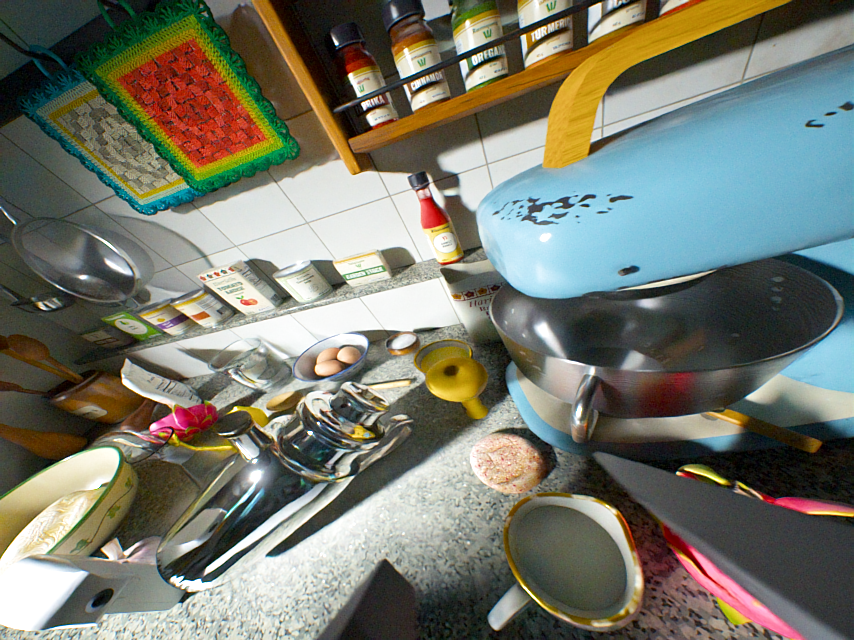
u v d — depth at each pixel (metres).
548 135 0.149
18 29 0.307
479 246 0.500
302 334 0.590
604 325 0.337
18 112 0.357
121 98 0.321
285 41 0.250
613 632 0.188
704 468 0.153
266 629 0.245
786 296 0.198
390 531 0.281
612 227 0.118
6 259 0.533
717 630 0.177
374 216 0.461
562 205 0.123
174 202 0.415
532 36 0.270
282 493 0.230
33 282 0.574
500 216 0.152
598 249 0.125
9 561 0.323
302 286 0.492
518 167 0.404
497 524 0.259
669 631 0.182
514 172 0.409
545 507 0.216
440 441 0.350
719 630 0.177
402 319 0.552
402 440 0.353
